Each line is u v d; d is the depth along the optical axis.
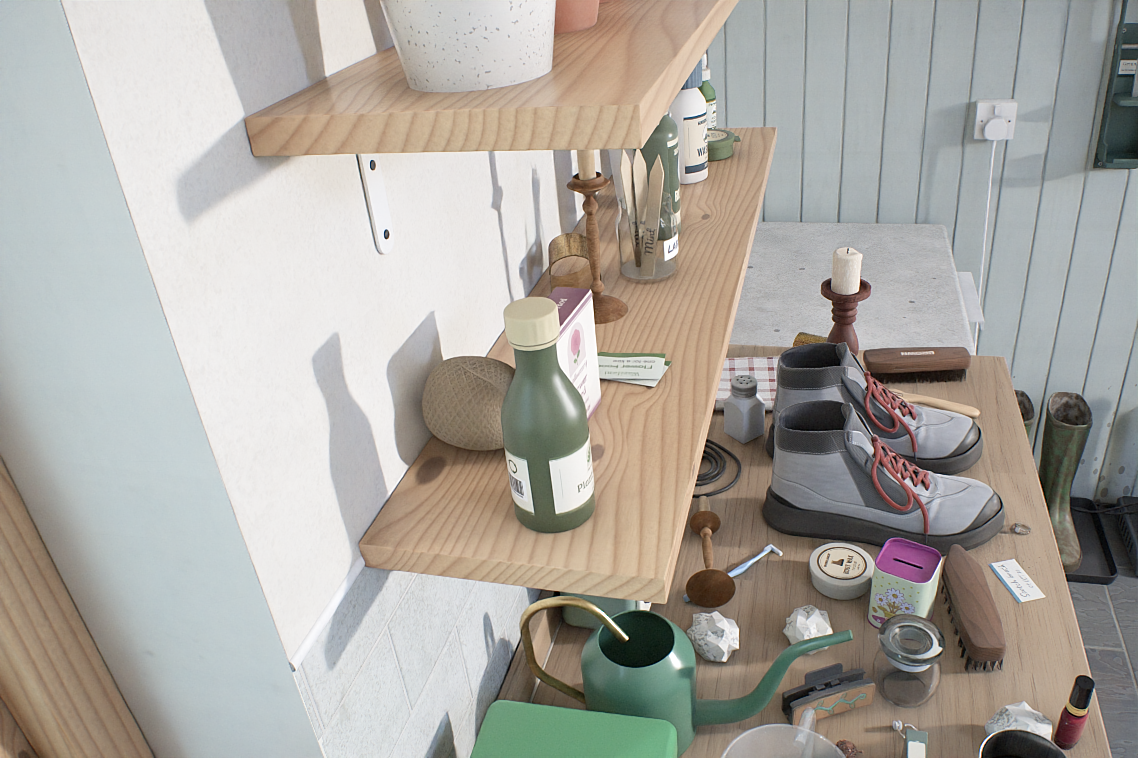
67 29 0.367
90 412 0.486
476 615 0.872
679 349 0.832
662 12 0.656
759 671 1.001
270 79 0.505
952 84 2.059
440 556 0.617
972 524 1.112
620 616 0.932
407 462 0.707
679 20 0.619
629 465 0.684
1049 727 0.859
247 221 0.494
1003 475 1.254
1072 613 1.024
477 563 0.611
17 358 0.480
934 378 1.490
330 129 0.472
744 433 1.370
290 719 0.590
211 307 0.468
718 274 0.967
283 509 0.543
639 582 0.581
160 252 0.429
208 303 0.466
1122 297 2.201
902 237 2.133
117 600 0.573
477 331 0.834
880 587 1.007
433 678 0.779
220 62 0.462
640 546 0.604
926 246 2.076
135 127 0.407
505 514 0.647
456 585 0.818
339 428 0.603
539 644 1.019
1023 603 1.046
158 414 0.472
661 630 0.950
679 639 0.888
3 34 0.376
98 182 0.404
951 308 1.803
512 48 0.474
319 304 0.570
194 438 0.474
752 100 2.199
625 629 0.958
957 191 2.182
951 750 0.888
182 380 0.454
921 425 1.263
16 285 0.451
